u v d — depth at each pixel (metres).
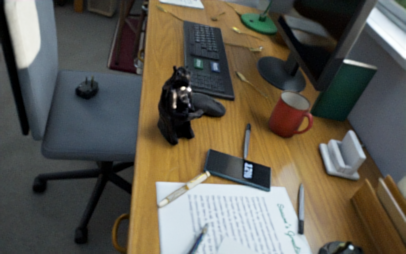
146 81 0.913
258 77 1.090
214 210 0.649
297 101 0.891
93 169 1.449
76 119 1.141
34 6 0.889
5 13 0.768
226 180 0.716
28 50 0.850
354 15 0.775
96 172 1.443
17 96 0.925
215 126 0.844
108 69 2.238
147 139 0.748
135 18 2.907
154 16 1.233
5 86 1.866
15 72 0.889
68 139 1.079
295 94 0.884
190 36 1.139
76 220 1.383
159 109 0.743
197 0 1.443
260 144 0.836
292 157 0.830
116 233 0.688
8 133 1.628
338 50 0.824
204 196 0.669
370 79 0.927
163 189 0.656
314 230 0.676
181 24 1.241
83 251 1.296
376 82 0.963
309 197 0.742
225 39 1.241
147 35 1.111
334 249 0.616
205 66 1.024
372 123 0.957
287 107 0.828
